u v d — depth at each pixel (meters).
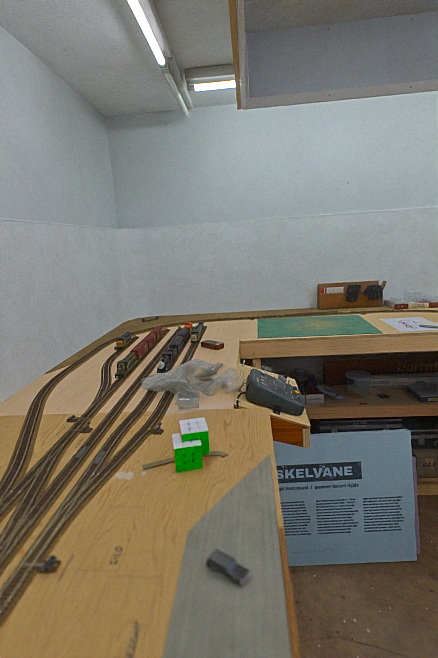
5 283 1.292
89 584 0.538
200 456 0.791
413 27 1.484
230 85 1.828
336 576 1.755
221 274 2.510
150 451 0.880
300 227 2.409
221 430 0.956
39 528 0.656
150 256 2.519
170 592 0.517
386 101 2.242
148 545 0.602
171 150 2.389
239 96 1.466
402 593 1.650
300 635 1.505
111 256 2.301
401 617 1.548
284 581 0.517
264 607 0.484
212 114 2.327
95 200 2.155
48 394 1.277
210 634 0.455
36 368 1.451
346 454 1.795
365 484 1.797
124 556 0.584
